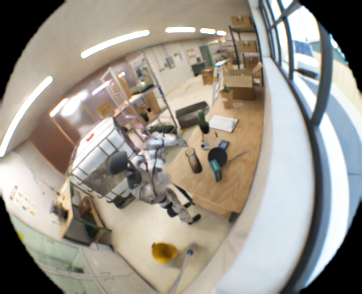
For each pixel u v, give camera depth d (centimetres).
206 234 114.1
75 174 105.2
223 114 120.1
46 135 167.4
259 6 38.3
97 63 187.0
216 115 122.1
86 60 123.0
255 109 108.5
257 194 25.9
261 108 106.3
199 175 81.2
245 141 86.3
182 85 541.2
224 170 76.7
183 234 122.3
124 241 129.5
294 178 15.4
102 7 26.1
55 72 66.4
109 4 27.2
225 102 117.8
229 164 78.4
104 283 34.6
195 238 114.3
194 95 395.8
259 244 11.3
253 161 72.3
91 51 97.6
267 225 12.9
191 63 582.5
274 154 21.0
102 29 64.9
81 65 125.7
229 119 110.5
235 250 16.2
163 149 56.8
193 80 552.1
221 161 77.4
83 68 147.6
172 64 463.3
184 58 506.5
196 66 568.6
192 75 617.5
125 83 167.9
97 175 122.4
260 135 84.2
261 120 94.8
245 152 79.7
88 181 116.1
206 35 475.2
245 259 10.4
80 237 105.5
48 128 170.2
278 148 21.4
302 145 18.4
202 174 80.9
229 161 80.0
